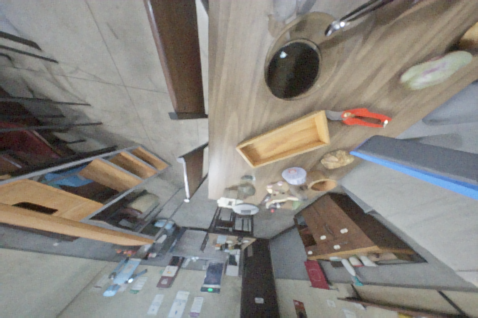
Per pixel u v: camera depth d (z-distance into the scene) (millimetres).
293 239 2576
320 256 1428
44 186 640
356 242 1094
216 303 2363
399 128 348
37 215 584
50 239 1657
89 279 2345
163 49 182
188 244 2939
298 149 405
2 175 690
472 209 322
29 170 816
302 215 1958
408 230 423
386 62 250
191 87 280
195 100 311
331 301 1492
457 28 212
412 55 240
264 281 2792
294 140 393
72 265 2000
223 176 580
